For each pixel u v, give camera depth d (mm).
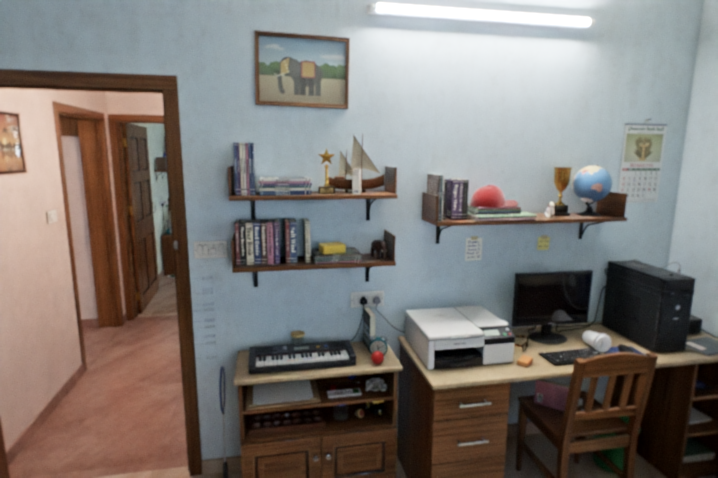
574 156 2642
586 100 2592
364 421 2388
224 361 2458
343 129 2356
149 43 2111
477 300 2689
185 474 2545
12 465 2608
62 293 3372
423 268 2585
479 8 2377
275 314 2465
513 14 2352
